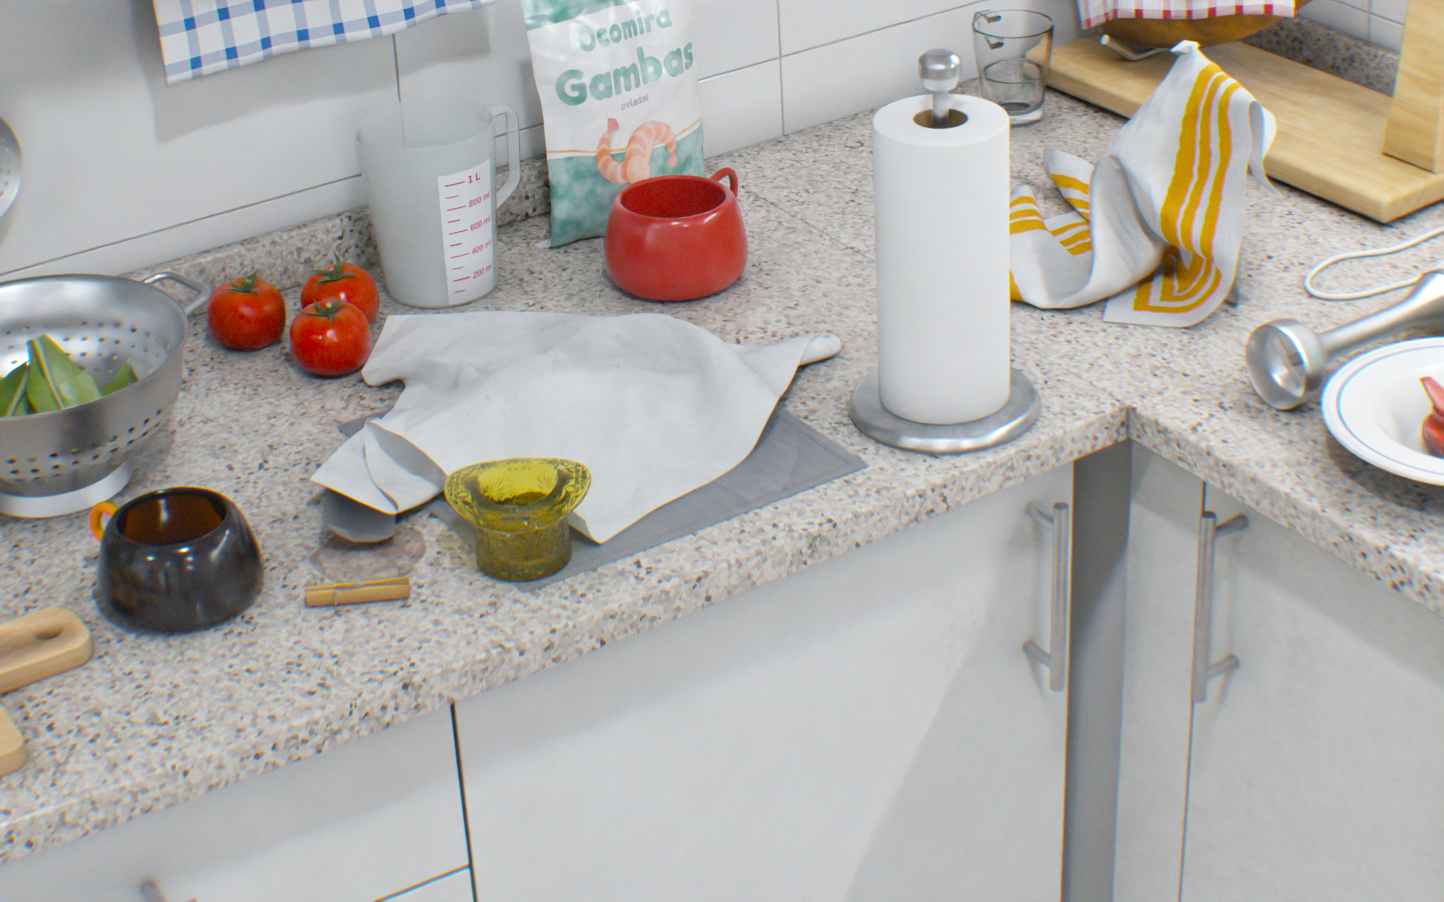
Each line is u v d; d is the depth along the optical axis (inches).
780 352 78.15
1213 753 78.04
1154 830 81.78
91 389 74.63
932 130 71.97
